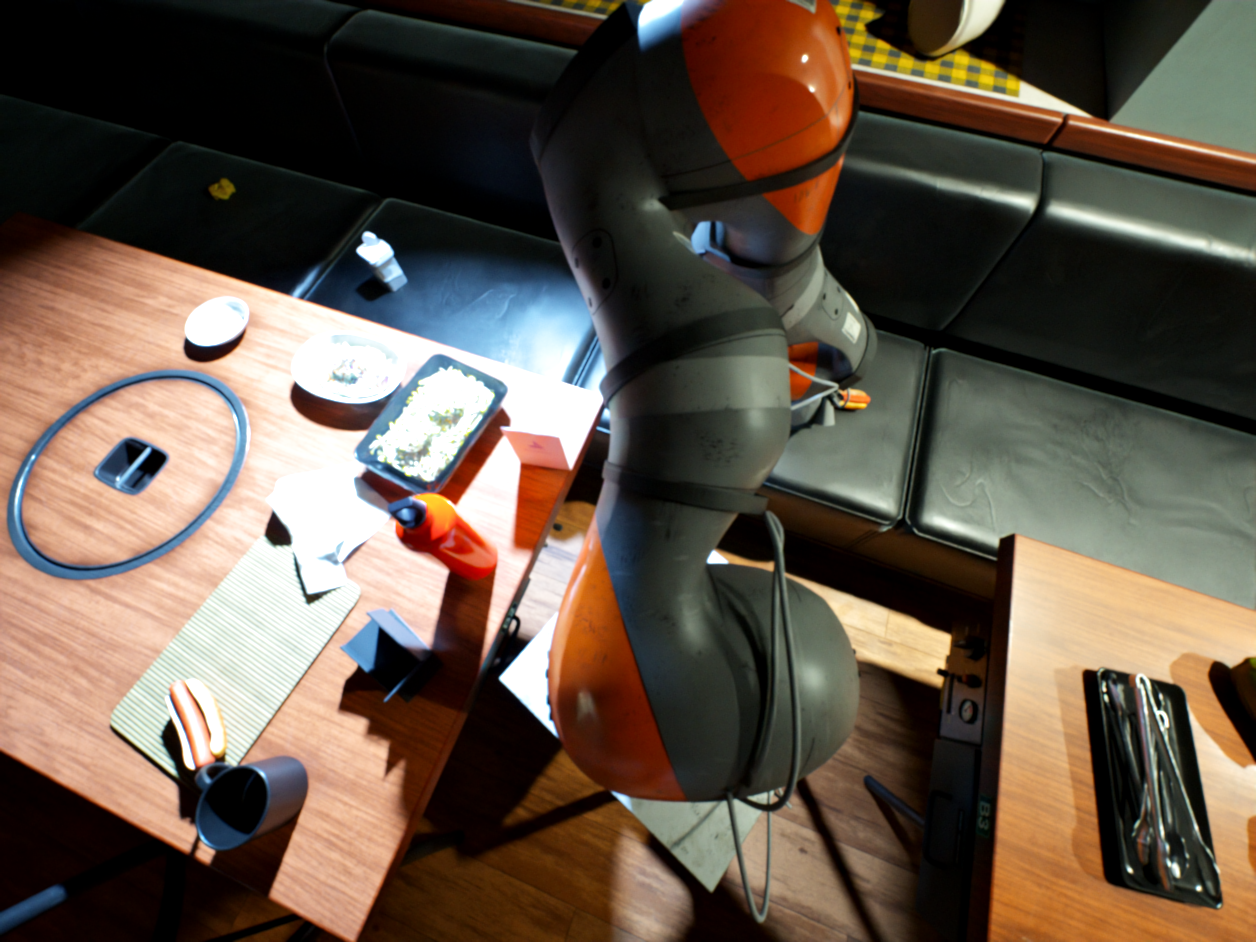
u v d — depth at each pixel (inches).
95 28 52.98
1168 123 36.07
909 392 46.88
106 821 48.62
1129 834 23.74
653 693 11.78
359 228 57.31
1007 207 37.55
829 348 24.12
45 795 49.51
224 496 31.36
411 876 46.78
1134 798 24.33
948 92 38.86
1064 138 38.39
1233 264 35.34
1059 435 44.83
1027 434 44.79
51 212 57.64
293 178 59.68
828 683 12.34
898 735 51.29
